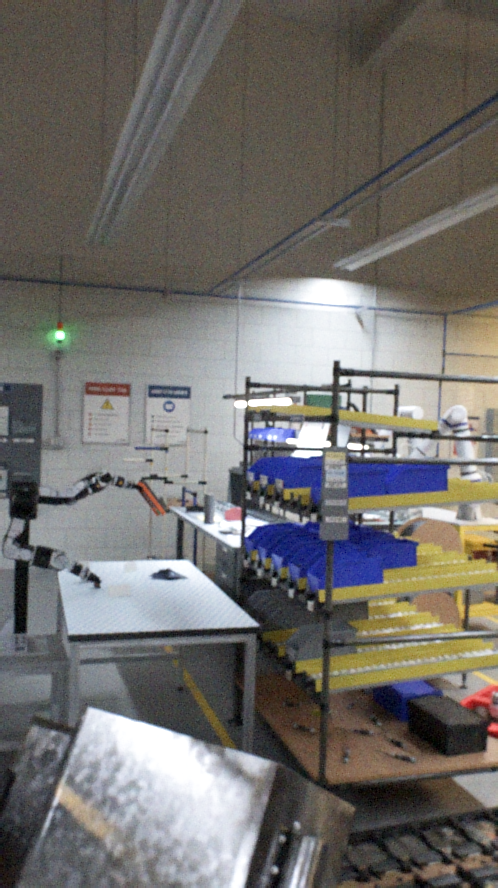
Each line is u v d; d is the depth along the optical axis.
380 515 5.384
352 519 4.151
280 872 1.514
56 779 1.684
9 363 7.595
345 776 2.833
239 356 8.274
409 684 3.493
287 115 8.415
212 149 8.187
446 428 5.696
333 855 1.748
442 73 8.940
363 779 2.841
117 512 7.956
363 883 2.337
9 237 7.628
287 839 1.537
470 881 2.355
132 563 3.993
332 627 3.248
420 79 8.861
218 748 1.562
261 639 3.500
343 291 8.595
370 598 2.909
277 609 3.642
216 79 8.172
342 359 8.621
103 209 6.425
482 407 9.165
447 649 3.169
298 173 8.475
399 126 8.807
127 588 3.445
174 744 1.609
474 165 9.105
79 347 7.785
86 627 2.892
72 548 7.837
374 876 2.370
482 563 3.295
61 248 7.776
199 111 8.132
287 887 1.468
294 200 8.473
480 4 7.839
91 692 4.272
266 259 8.405
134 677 4.546
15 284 7.585
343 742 3.139
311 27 8.458
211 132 8.178
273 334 8.376
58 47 7.697
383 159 8.764
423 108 8.886
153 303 7.985
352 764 2.936
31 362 7.655
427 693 3.388
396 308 8.534
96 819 1.591
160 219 8.055
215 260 8.241
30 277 7.402
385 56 8.261
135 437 7.982
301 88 8.450
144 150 5.017
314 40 8.473
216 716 3.981
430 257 8.982
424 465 3.100
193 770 1.559
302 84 8.451
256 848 1.432
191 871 1.451
